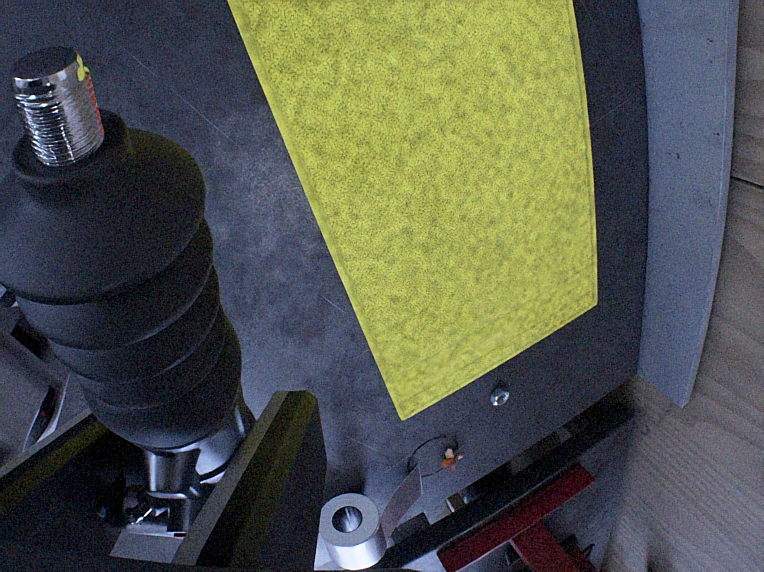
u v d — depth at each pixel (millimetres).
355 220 355
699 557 712
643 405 739
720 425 557
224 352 54
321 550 550
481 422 547
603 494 862
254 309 360
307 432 79
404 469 531
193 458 60
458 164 367
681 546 765
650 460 780
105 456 78
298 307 375
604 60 380
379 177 346
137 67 250
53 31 218
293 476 65
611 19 362
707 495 635
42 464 61
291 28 272
